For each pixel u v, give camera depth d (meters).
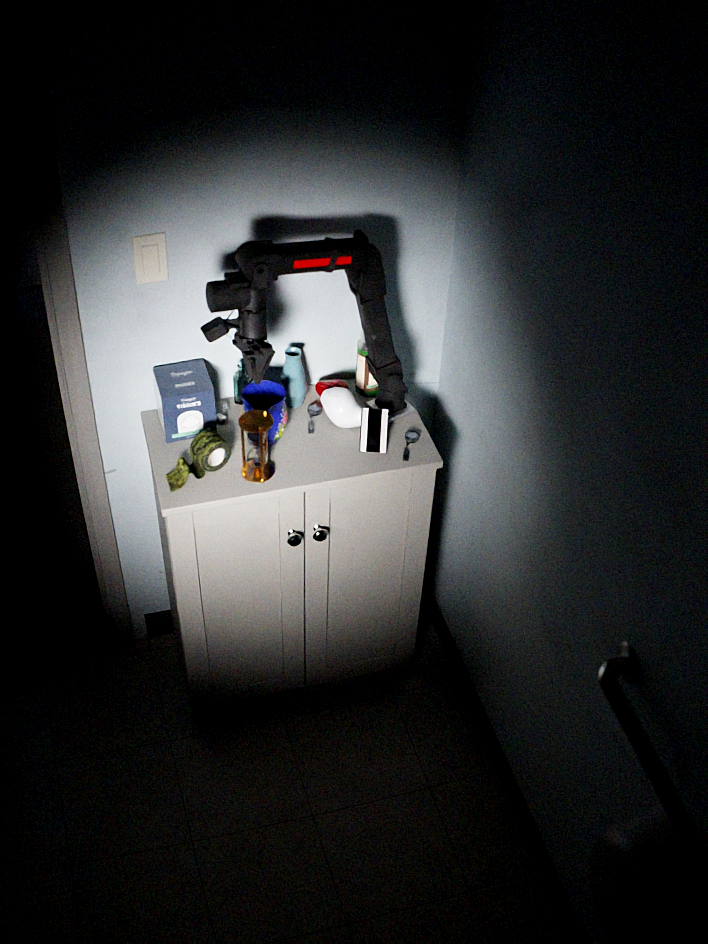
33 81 1.770
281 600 2.458
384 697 2.790
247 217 2.119
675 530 1.585
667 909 1.572
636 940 1.629
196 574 2.313
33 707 2.702
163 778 2.571
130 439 2.417
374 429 2.296
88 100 1.844
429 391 2.593
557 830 2.274
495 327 2.162
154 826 2.468
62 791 2.521
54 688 2.752
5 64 3.530
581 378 1.817
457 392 2.460
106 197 1.991
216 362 2.344
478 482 2.425
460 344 2.384
